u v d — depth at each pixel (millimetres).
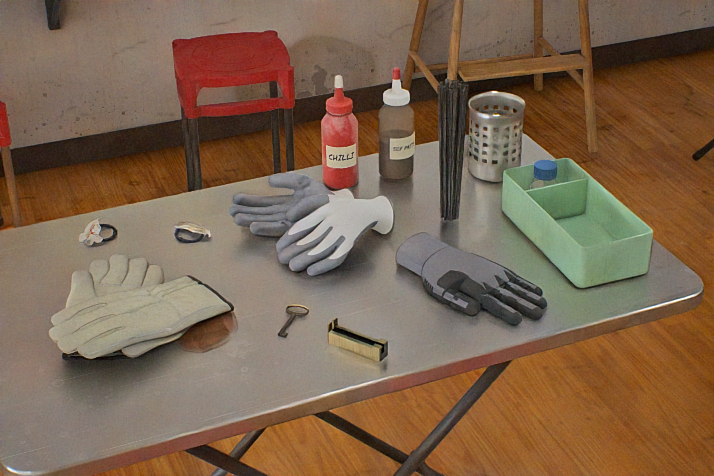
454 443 2772
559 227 1941
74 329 1771
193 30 3848
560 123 4109
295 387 1731
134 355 1751
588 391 2922
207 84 3296
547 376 2972
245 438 2333
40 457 1614
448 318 1867
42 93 3766
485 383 2004
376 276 1965
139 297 1856
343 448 2762
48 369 1772
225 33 3891
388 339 1823
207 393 1722
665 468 2697
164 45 3836
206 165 3889
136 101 3888
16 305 1908
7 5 3605
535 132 4056
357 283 1949
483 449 2755
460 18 3635
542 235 2001
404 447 2763
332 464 2719
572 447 2757
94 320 1790
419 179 2231
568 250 1928
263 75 3312
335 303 1903
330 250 1953
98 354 1726
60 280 1966
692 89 4319
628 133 4042
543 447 2758
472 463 2716
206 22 3851
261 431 2330
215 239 2065
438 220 2109
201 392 1724
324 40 4027
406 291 1929
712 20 4563
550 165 2079
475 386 2008
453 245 2041
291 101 3372
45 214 3644
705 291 3269
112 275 1947
